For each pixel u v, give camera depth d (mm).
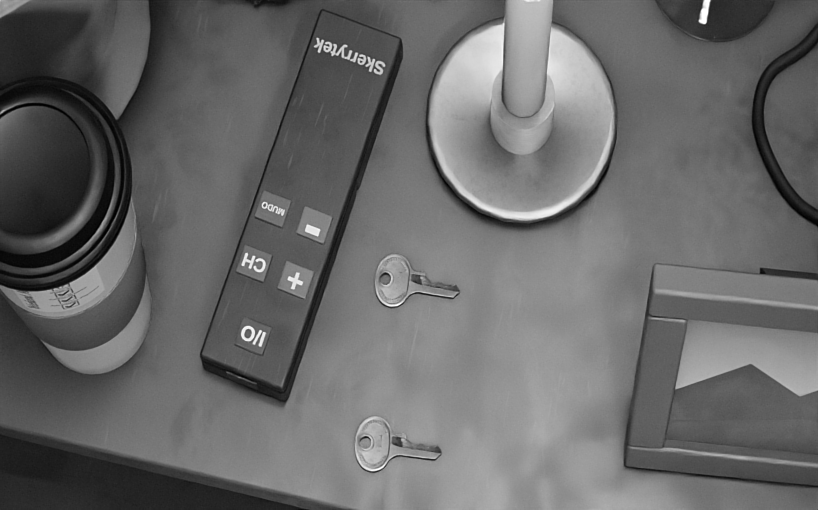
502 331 1027
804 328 896
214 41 1076
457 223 1044
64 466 1261
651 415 963
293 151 1035
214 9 1081
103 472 1260
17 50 965
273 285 1015
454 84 1054
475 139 1048
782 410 959
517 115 1020
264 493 1012
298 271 1015
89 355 994
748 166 1048
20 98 885
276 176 1032
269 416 1018
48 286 878
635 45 1069
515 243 1040
